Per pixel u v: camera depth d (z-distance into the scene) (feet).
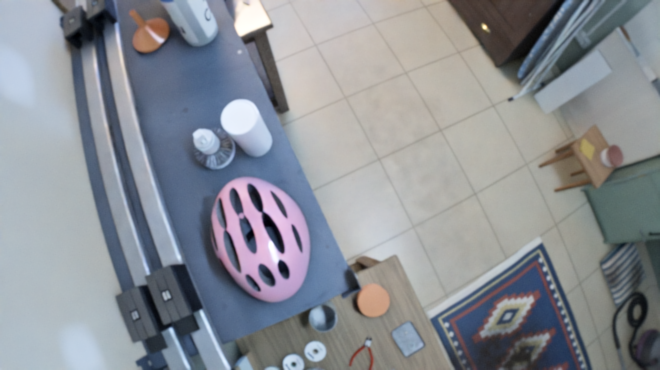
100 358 1.362
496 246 6.092
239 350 3.190
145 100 2.063
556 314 5.730
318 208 1.889
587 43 5.297
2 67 1.342
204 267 1.835
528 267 5.962
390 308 3.216
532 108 6.663
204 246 1.859
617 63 4.552
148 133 2.012
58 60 2.014
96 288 1.615
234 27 2.155
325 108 6.741
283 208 1.638
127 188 1.942
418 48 6.996
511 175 6.369
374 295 3.085
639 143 4.750
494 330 5.740
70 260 1.497
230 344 3.061
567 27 4.509
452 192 6.333
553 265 5.961
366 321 3.196
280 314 1.775
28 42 1.651
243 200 1.570
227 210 1.561
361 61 6.948
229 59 2.101
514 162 6.423
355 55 6.982
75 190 1.792
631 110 4.670
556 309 5.752
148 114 2.040
